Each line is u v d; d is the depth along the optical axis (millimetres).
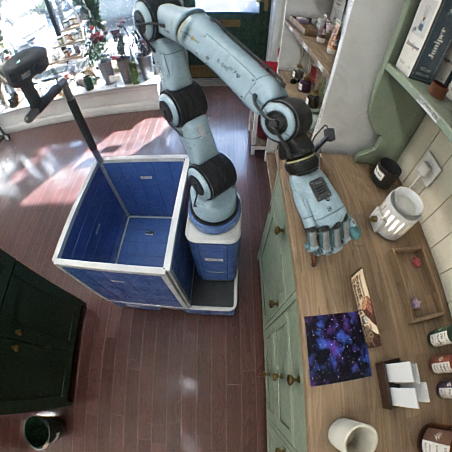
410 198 587
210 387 1144
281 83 382
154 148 2089
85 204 974
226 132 2210
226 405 1094
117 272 784
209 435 1006
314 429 398
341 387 443
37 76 2554
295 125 372
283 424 672
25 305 822
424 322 508
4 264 719
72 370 1131
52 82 2424
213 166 711
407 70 428
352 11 432
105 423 996
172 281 861
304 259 606
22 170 1995
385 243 633
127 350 1225
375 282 571
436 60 376
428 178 611
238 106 2468
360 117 714
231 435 1008
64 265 773
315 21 960
